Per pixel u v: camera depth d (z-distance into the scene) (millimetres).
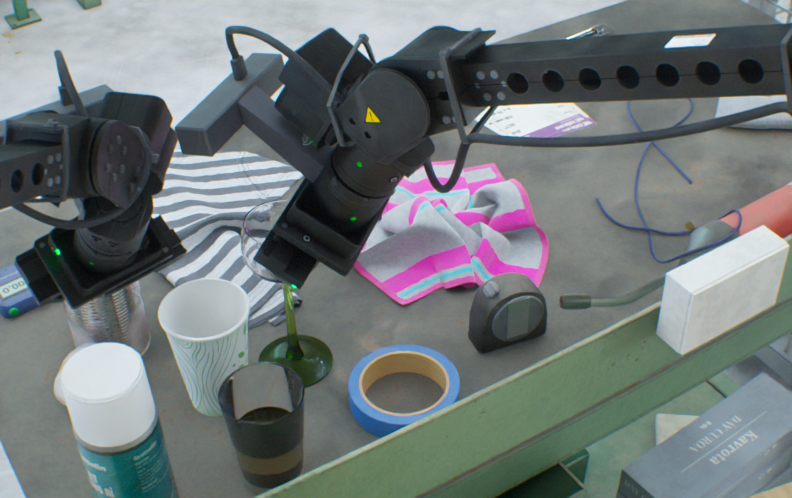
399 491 920
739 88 644
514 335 1065
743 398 1700
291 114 858
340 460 857
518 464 1138
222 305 1009
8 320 1119
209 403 1001
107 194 817
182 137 858
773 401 1692
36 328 1110
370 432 994
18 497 1997
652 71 672
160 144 909
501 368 1056
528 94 736
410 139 781
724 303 965
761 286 986
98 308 1014
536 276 1155
